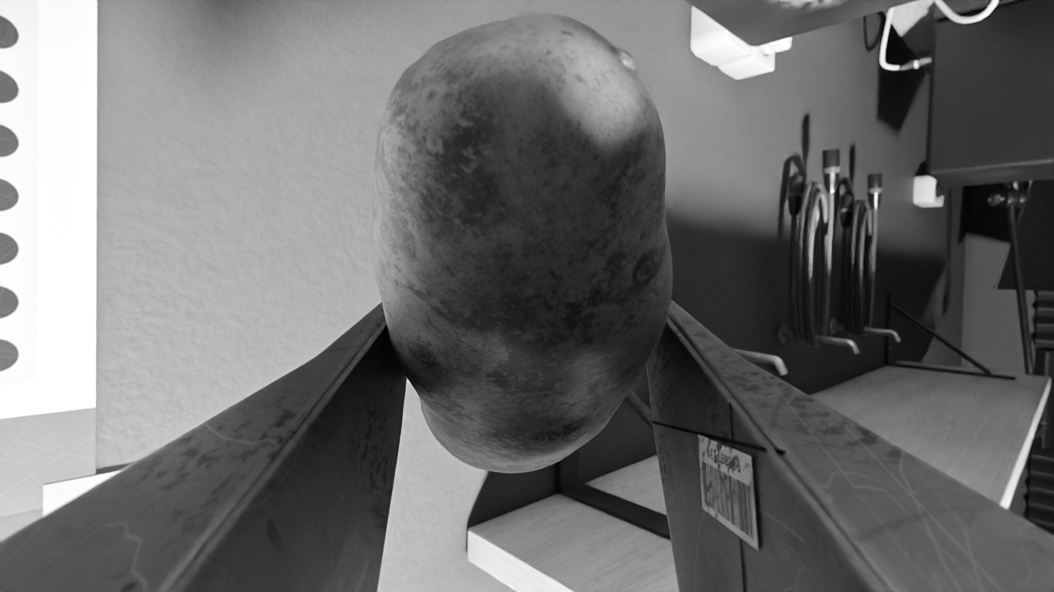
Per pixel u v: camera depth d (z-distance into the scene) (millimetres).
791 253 682
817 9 330
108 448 226
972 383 924
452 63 56
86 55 215
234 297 258
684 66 533
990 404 763
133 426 232
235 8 254
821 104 804
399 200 61
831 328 855
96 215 221
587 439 97
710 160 575
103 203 222
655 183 65
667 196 519
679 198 534
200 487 51
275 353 272
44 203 208
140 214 231
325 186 287
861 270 777
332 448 69
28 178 205
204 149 247
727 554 68
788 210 729
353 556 77
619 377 84
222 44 251
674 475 88
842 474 53
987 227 1757
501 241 59
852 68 900
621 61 59
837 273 882
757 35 367
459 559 358
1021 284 1141
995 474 481
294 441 59
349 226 297
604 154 56
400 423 99
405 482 327
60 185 211
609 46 60
